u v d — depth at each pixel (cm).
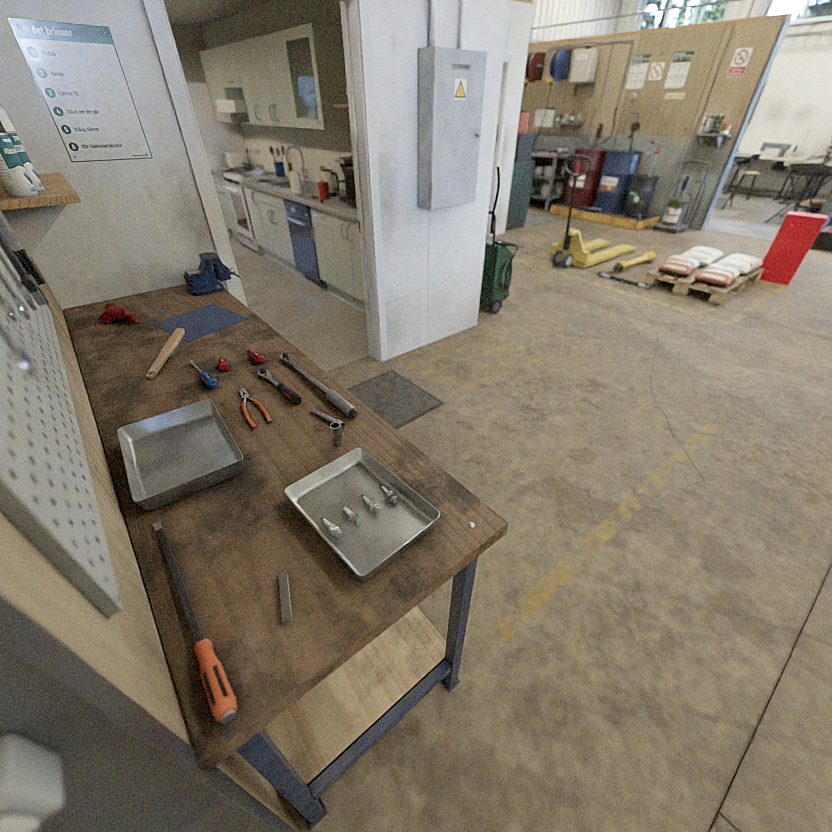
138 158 174.4
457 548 83.8
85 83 154.7
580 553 185.4
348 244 361.9
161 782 48.5
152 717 48.3
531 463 231.9
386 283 289.6
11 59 141.4
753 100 557.8
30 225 122.6
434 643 136.3
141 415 119.4
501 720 135.0
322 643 69.0
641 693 141.3
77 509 53.5
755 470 227.8
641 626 159.5
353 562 80.7
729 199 820.0
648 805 118.7
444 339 354.4
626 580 174.9
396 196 261.4
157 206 186.6
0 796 29.0
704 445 244.5
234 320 171.9
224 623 71.6
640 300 426.3
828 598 168.7
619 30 1009.9
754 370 314.0
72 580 45.1
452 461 233.1
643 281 472.4
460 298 346.5
